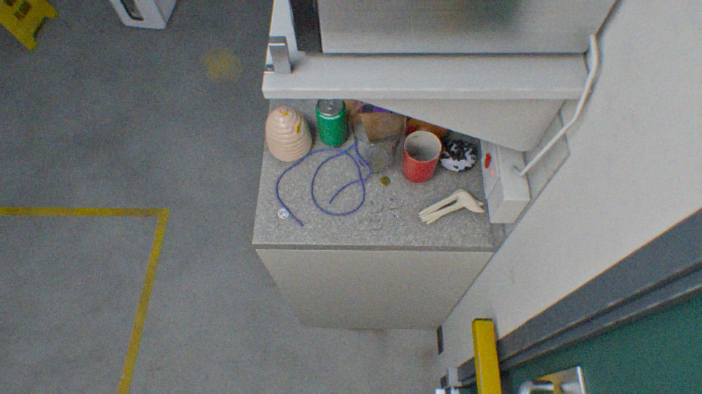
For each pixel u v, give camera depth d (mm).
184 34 2495
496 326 984
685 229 401
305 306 1468
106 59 2424
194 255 1923
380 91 569
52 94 2325
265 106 2266
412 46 562
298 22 533
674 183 422
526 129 699
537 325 740
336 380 1693
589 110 582
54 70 2396
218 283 1867
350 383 1687
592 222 572
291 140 994
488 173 846
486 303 1066
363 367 1711
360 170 1044
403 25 533
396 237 969
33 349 1767
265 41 2460
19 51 2460
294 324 1787
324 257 1039
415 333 1762
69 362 1742
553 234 689
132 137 2198
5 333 1796
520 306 833
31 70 2399
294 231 980
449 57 586
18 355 1758
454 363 1442
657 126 447
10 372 1732
